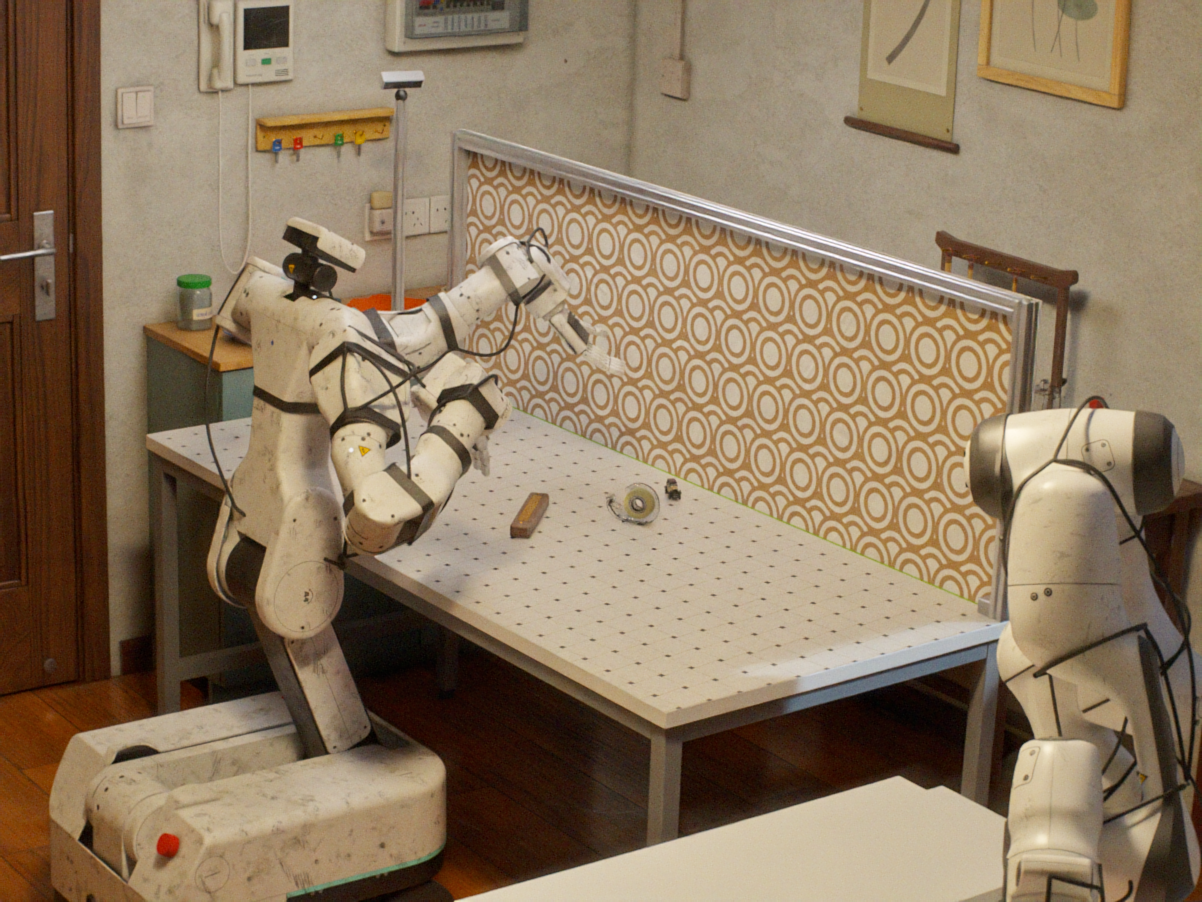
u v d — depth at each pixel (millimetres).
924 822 3361
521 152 5488
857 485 4859
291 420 4539
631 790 5580
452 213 5730
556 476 5260
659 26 6383
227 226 5941
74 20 5578
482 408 4375
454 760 5692
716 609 4587
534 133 6367
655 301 5255
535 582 4682
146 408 5936
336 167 6069
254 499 4613
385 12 6039
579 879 3175
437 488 4243
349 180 6098
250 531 4626
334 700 4740
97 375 5826
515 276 4926
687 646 4417
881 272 4681
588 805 5501
